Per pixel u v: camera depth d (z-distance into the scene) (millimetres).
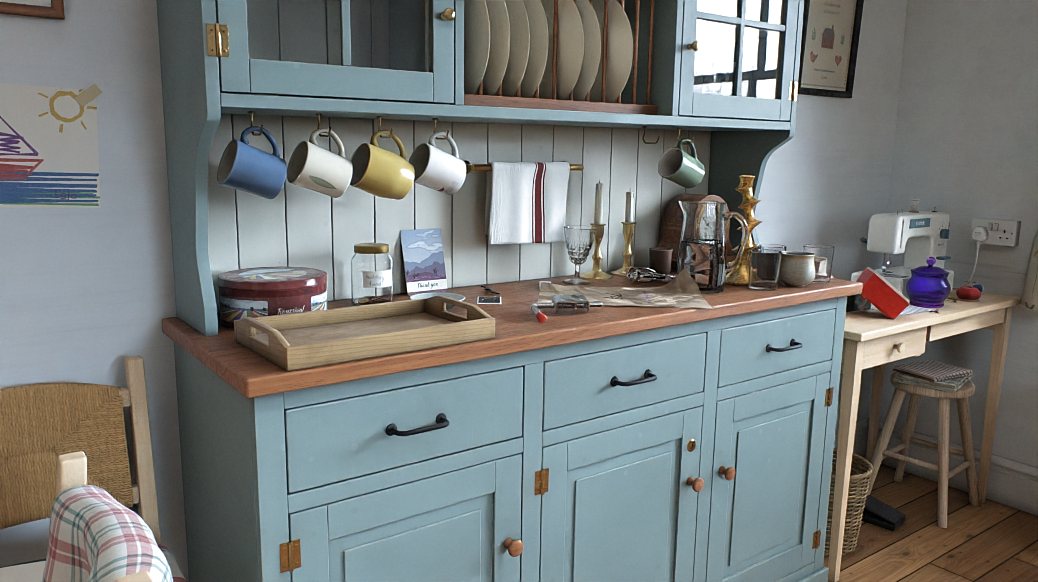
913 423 2901
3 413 1370
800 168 2711
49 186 1416
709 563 1916
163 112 1483
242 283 1424
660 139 2245
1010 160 2717
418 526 1404
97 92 1436
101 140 1454
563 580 1630
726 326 1817
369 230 1757
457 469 1434
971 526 2650
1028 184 2680
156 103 1499
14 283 1407
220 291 1468
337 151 1685
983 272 2821
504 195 1876
